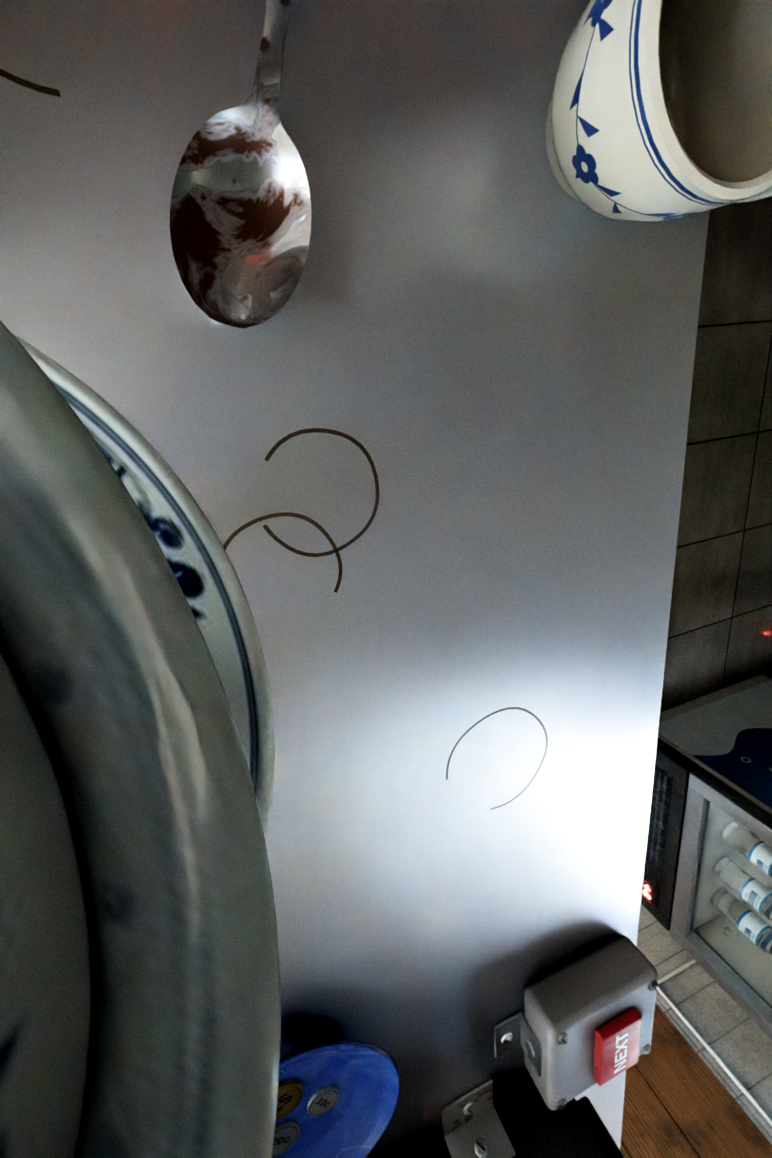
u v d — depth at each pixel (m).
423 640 0.255
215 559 0.068
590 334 0.242
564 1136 0.372
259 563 0.216
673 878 1.574
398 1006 0.323
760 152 0.187
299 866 0.266
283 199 0.177
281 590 0.222
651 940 1.712
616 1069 0.362
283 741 0.242
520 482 0.250
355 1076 0.317
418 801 0.282
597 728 0.319
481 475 0.242
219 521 0.205
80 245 0.167
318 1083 0.306
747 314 1.447
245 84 0.171
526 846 0.325
